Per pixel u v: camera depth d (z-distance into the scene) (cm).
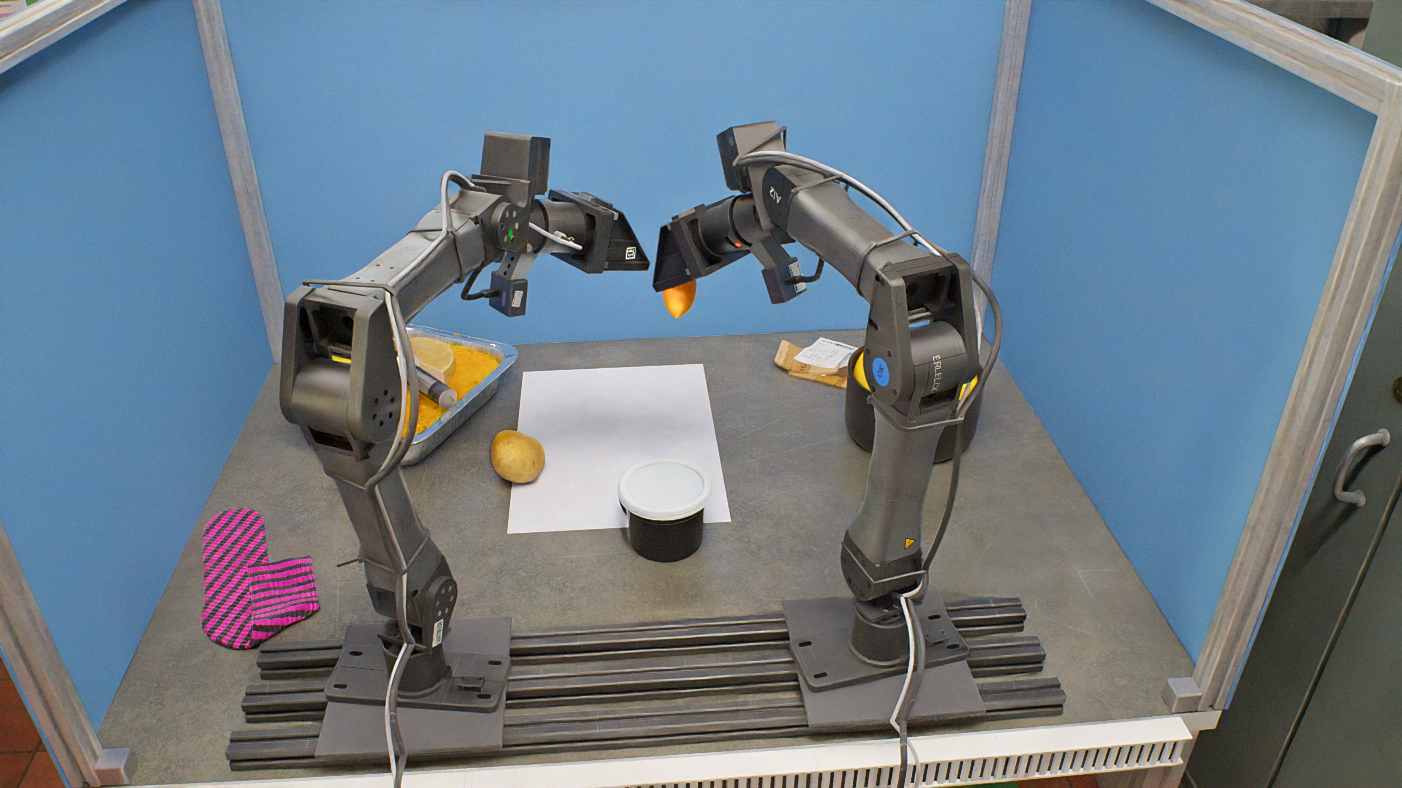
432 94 161.1
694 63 162.2
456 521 143.5
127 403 124.0
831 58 163.6
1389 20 118.1
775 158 108.6
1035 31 158.0
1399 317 119.6
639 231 175.9
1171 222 122.0
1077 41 143.9
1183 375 121.1
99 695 113.3
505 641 119.6
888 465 102.0
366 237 172.2
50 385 106.7
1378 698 125.6
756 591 131.9
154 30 135.2
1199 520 118.9
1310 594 138.3
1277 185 101.5
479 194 106.6
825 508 146.0
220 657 122.0
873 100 167.7
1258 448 106.9
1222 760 161.0
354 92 159.9
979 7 161.4
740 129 115.3
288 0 152.0
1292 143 98.8
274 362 179.3
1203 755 166.6
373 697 111.1
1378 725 125.7
